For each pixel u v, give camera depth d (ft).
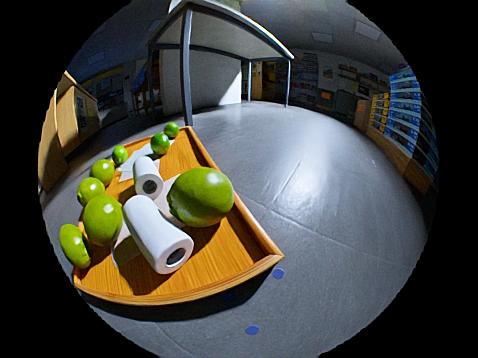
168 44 1.897
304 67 9.458
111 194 0.493
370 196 0.573
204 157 0.783
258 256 0.327
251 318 0.192
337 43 4.258
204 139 1.354
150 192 0.487
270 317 0.188
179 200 0.311
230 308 0.227
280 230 0.484
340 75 7.656
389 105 1.059
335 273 0.271
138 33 2.677
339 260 0.312
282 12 2.867
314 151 1.142
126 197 0.494
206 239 0.375
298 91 12.503
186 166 0.744
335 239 0.401
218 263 0.307
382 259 0.191
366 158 1.109
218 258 0.321
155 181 0.480
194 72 3.312
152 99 2.561
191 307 0.213
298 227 0.487
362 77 5.975
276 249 0.309
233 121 2.076
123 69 6.759
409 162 0.539
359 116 3.535
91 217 0.184
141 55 6.882
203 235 0.387
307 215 0.536
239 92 5.511
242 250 0.346
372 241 0.311
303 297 0.231
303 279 0.292
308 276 0.297
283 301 0.235
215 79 4.128
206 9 0.727
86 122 2.373
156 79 4.279
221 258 0.322
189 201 0.311
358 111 3.643
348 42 3.057
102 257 0.192
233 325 0.168
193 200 0.314
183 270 0.274
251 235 0.391
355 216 0.475
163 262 0.209
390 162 1.102
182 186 0.325
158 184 0.497
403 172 0.695
